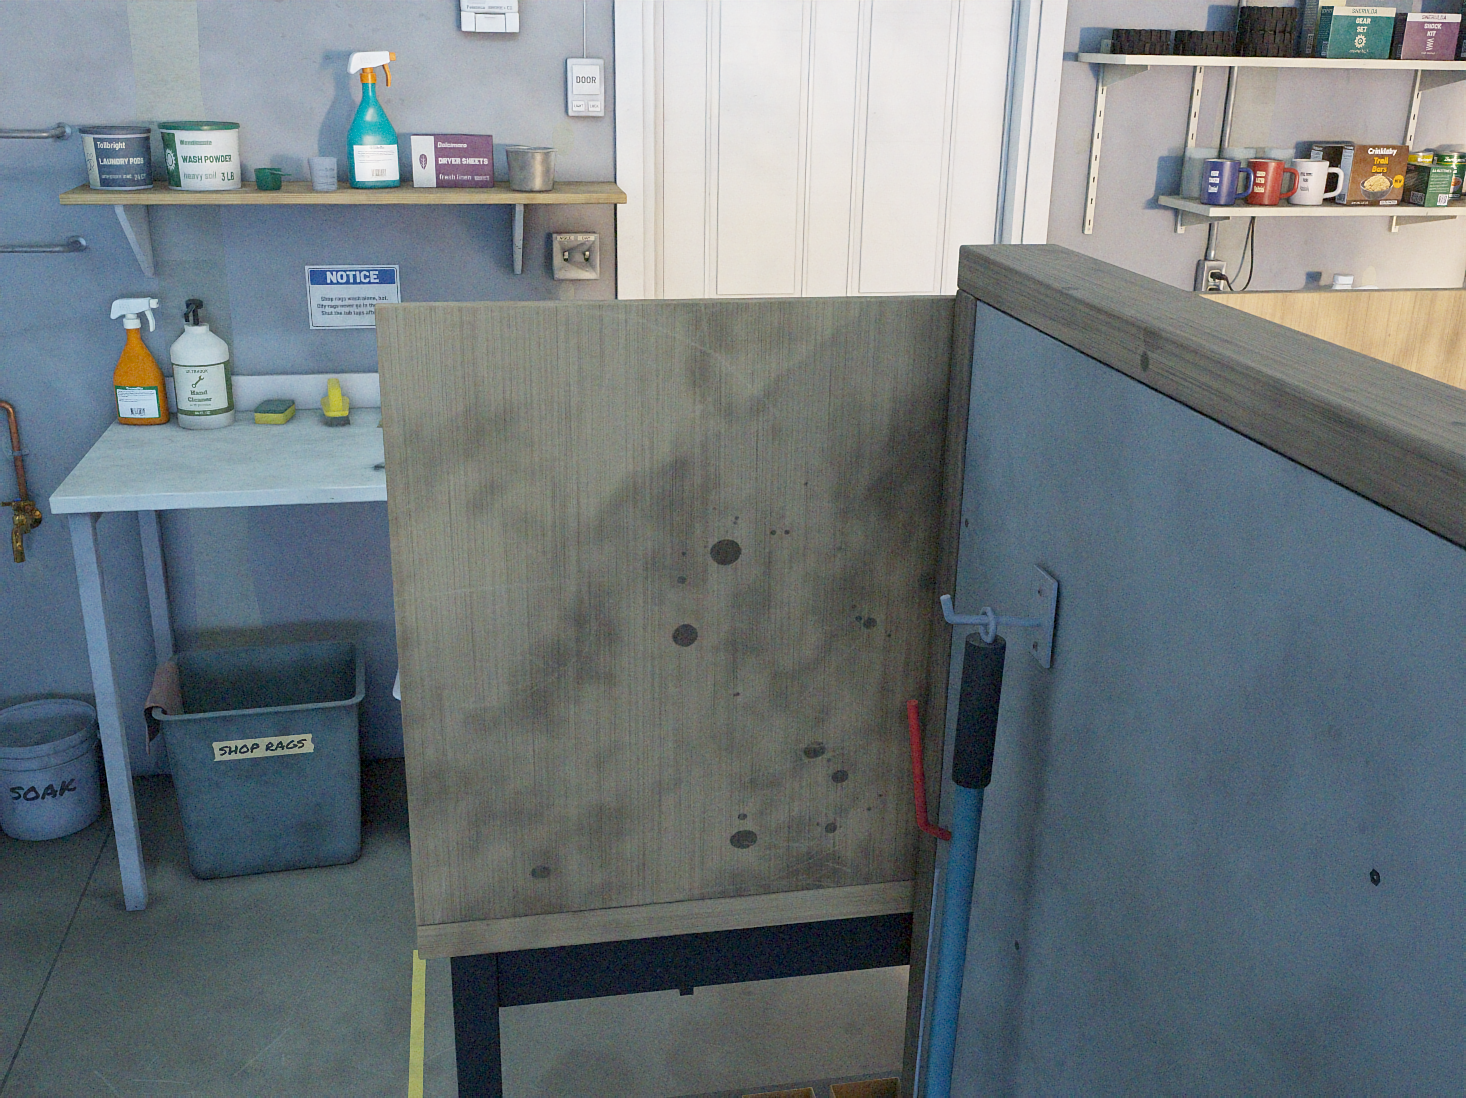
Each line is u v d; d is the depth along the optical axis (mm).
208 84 2992
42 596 3283
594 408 1250
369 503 3356
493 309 1204
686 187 3325
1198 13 3340
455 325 1203
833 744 1409
